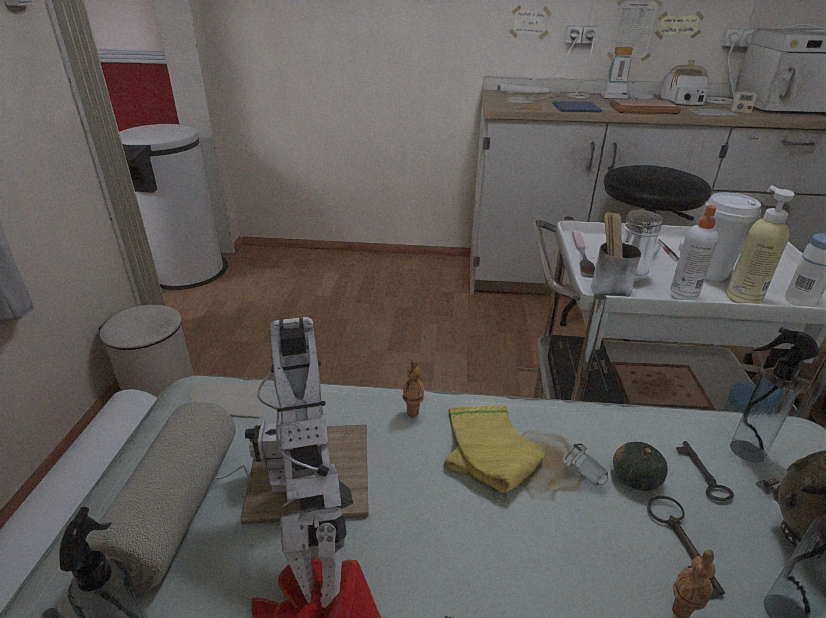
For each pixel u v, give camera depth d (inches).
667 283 41.33
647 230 39.06
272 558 27.02
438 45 95.29
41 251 62.21
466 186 108.21
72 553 17.92
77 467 34.75
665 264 44.01
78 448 36.16
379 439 33.88
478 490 30.62
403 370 82.50
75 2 64.06
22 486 61.28
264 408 36.14
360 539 27.97
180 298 99.77
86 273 70.07
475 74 97.20
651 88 94.40
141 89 104.20
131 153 86.61
